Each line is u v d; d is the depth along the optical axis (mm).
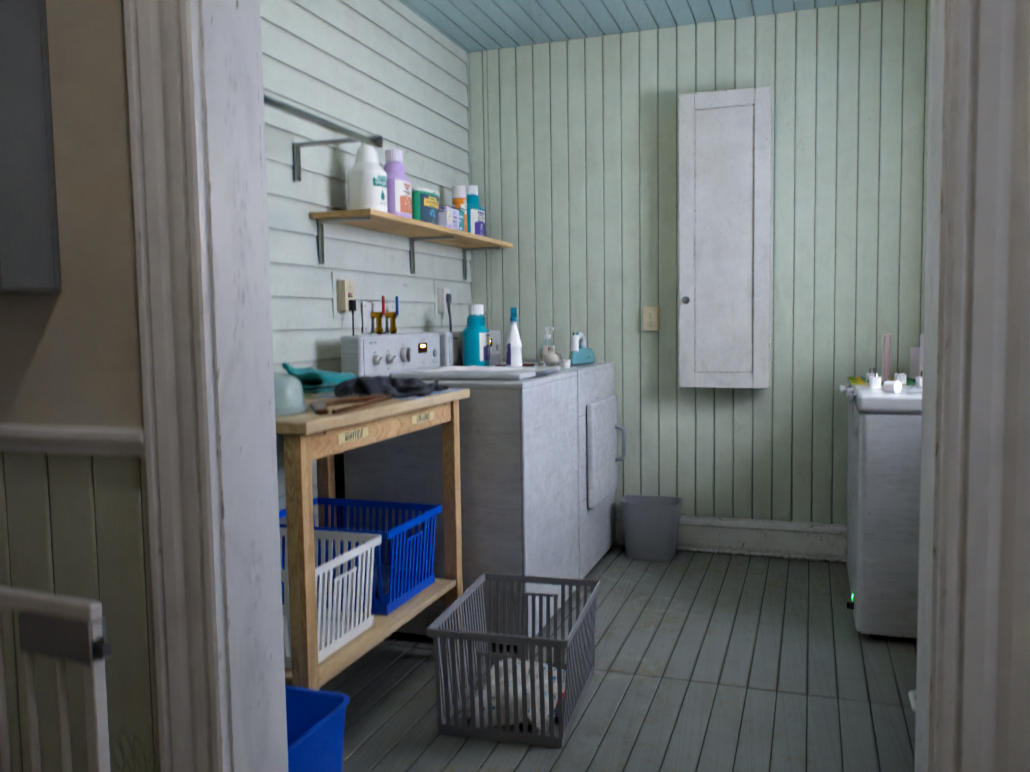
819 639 2973
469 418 2866
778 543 3991
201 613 1203
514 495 2835
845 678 2648
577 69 4149
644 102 4057
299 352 2940
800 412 3934
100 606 1109
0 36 1166
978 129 845
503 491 2846
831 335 3865
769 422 3982
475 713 2354
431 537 2713
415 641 3011
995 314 855
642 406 4171
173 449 1201
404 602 2566
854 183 3786
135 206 1184
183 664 1225
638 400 4175
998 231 849
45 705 1341
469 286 4403
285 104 2300
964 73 844
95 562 1288
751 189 3794
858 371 3840
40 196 1229
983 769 891
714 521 4084
